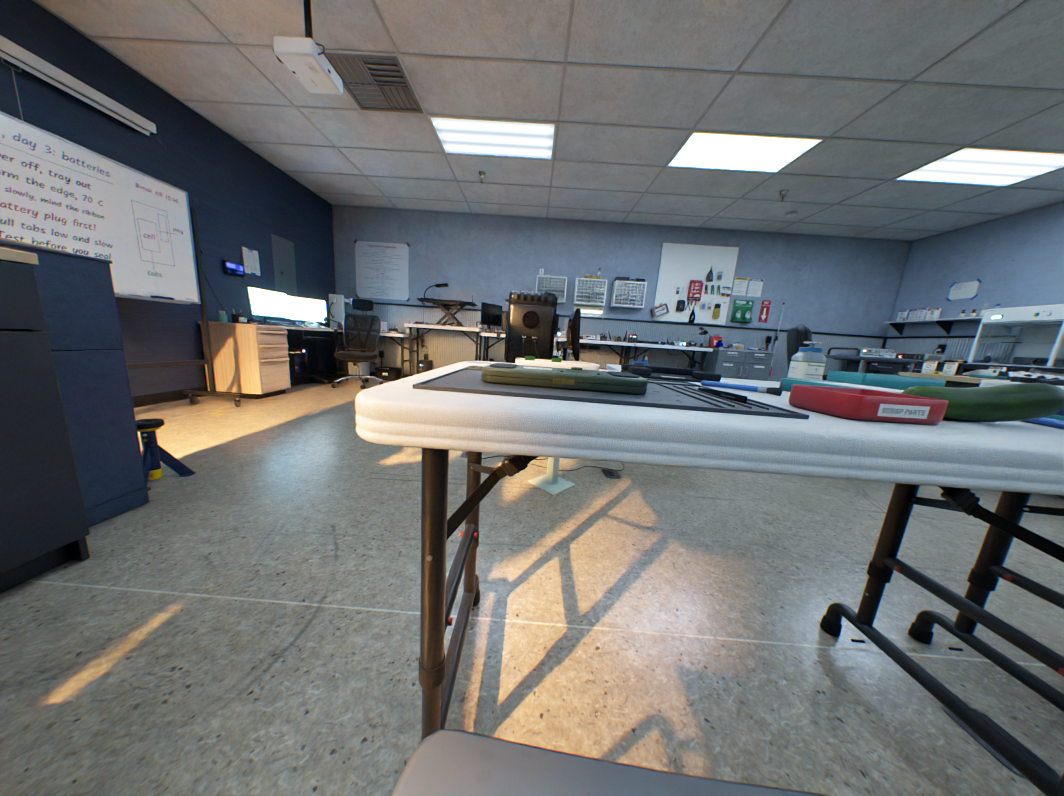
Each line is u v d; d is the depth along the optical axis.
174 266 2.551
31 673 0.698
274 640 0.808
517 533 1.326
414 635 0.847
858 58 2.065
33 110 2.086
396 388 0.362
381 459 1.993
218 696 0.680
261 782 0.557
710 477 2.069
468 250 5.188
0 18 1.937
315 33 2.153
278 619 0.866
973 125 2.560
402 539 1.237
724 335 5.300
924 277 4.783
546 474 1.926
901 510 0.785
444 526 0.459
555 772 0.266
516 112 2.768
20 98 2.031
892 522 0.798
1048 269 3.628
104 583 0.943
